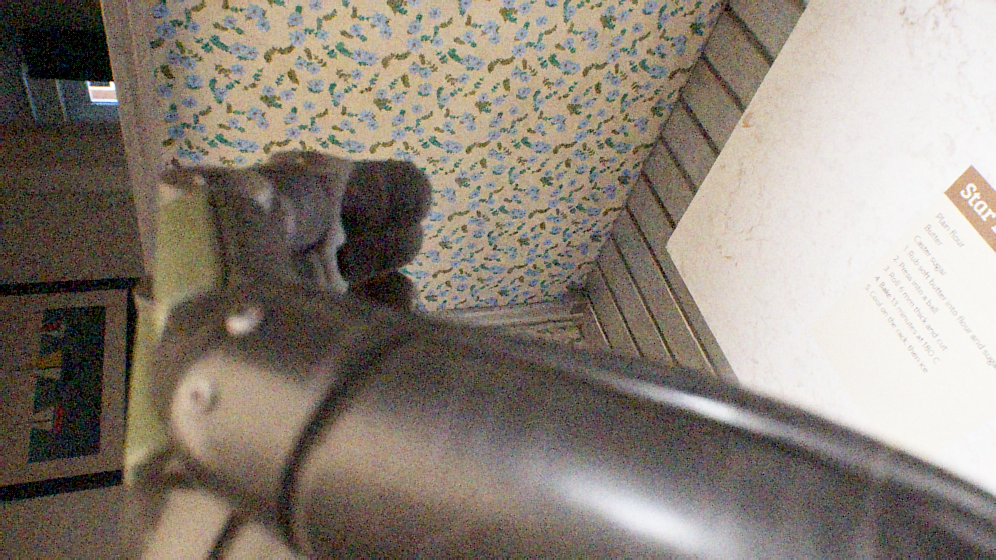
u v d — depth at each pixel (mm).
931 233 565
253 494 53
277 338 55
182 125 704
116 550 1398
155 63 648
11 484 1405
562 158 884
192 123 705
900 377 599
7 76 4272
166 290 67
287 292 60
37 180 1835
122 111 642
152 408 82
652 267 933
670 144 881
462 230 934
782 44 702
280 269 74
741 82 758
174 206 86
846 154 638
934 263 565
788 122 699
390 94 743
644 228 945
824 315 670
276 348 54
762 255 743
